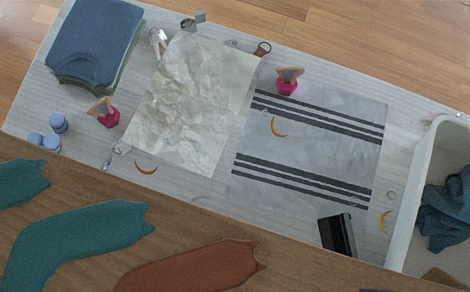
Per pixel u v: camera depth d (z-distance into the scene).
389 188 0.939
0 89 1.816
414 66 1.882
